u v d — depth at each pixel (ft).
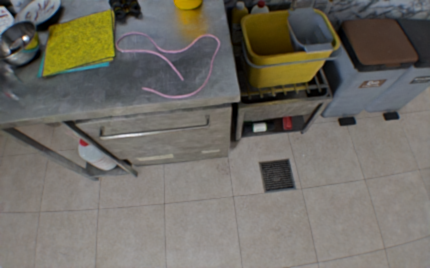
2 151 5.343
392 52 3.547
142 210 4.629
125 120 2.794
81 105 2.262
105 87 2.341
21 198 4.814
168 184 4.833
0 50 2.497
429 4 3.990
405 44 3.617
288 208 4.510
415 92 4.541
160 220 4.532
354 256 4.046
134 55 2.507
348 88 4.166
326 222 4.351
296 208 4.500
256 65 3.122
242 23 3.387
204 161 5.009
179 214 4.565
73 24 2.761
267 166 4.888
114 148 3.541
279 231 4.337
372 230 4.217
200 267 4.136
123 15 2.776
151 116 2.772
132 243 4.364
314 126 5.234
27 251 4.318
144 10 2.826
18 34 2.635
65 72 2.457
